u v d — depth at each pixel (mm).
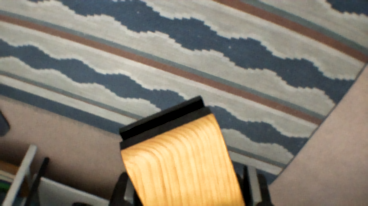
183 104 255
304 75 1308
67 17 1385
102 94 1682
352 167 1622
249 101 1487
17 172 2089
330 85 1305
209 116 229
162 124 258
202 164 231
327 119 1446
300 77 1321
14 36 1528
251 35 1245
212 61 1381
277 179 1845
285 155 1681
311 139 1561
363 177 1654
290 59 1273
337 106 1377
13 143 2246
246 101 1491
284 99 1426
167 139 228
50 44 1518
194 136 225
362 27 1075
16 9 1406
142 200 237
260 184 256
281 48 1249
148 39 1378
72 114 1853
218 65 1388
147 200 237
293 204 1983
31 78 1718
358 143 1494
